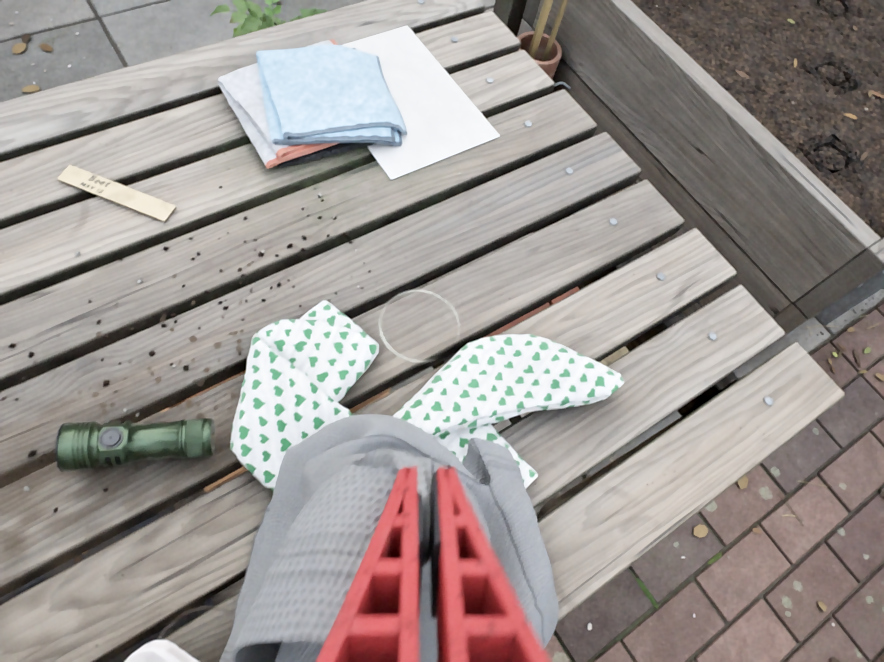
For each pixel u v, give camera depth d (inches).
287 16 71.40
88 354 17.38
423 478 5.17
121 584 14.83
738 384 19.81
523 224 21.64
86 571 14.86
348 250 20.15
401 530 4.58
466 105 23.92
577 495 17.41
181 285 18.74
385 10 25.98
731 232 45.03
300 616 4.91
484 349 18.17
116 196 19.72
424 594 8.01
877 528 51.87
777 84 45.12
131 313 18.10
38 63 63.03
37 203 19.39
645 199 22.99
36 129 20.70
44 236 18.88
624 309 20.55
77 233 19.09
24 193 19.49
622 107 48.68
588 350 19.63
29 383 16.75
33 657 13.92
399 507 4.77
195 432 15.52
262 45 24.01
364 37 25.02
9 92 60.78
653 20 46.87
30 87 61.18
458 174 22.31
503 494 15.84
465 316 19.60
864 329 61.54
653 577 47.49
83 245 18.92
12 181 19.63
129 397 16.95
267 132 20.88
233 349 18.02
